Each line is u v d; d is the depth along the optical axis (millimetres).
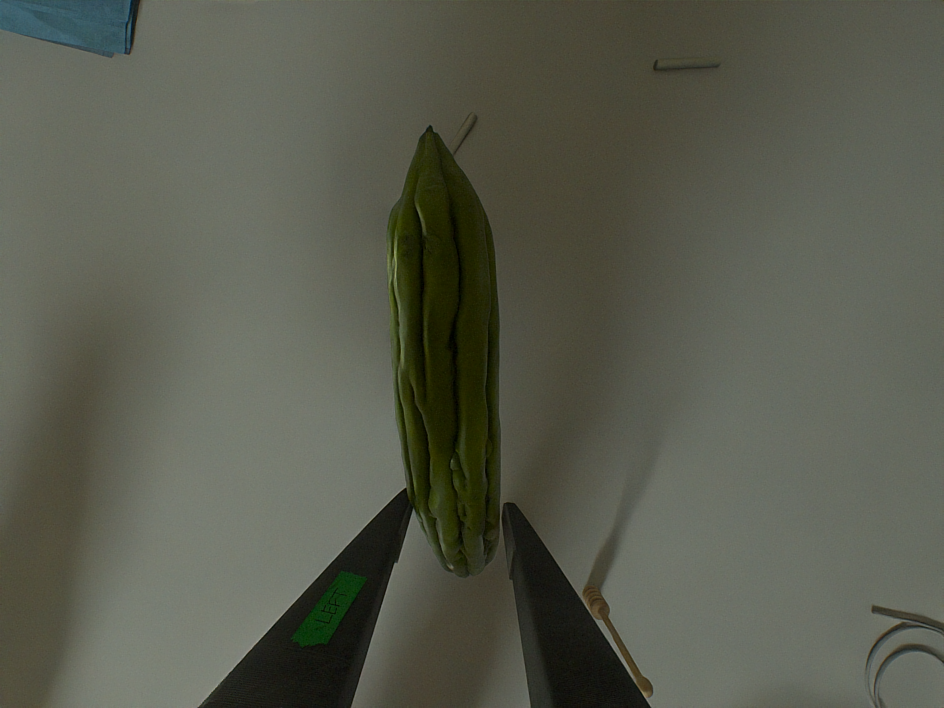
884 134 393
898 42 394
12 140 358
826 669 387
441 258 80
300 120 369
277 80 368
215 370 364
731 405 385
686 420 383
